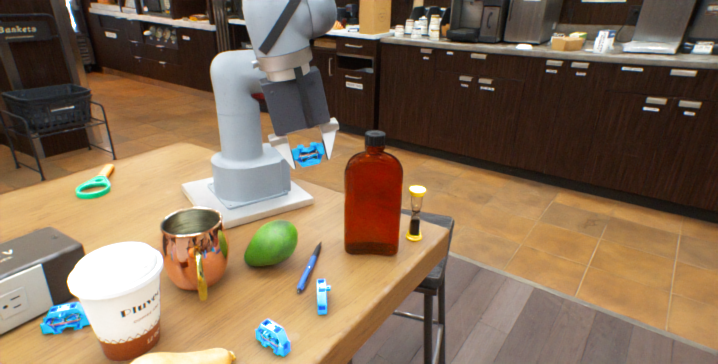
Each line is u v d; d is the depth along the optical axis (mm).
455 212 2827
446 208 2874
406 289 744
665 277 2277
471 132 3344
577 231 2647
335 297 667
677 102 2610
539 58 2922
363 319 638
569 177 3055
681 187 2731
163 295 671
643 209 2908
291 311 639
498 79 3108
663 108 2653
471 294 2112
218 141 3950
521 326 1933
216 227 656
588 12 3259
